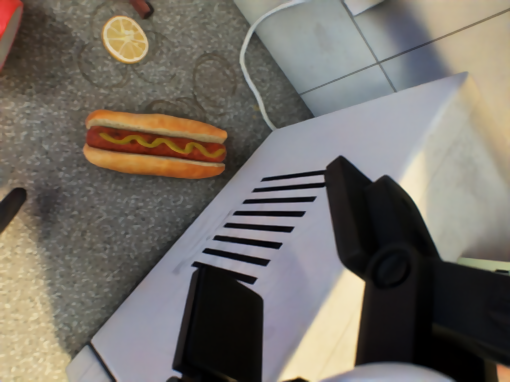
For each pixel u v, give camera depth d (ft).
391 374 0.171
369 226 0.318
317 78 1.690
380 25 1.338
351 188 0.344
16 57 1.244
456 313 0.228
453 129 0.942
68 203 1.304
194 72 1.560
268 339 0.724
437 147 0.907
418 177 0.867
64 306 1.288
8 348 1.206
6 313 1.205
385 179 0.347
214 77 1.607
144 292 1.276
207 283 0.464
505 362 0.235
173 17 1.523
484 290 0.223
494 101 1.293
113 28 1.393
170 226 1.485
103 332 1.250
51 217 1.277
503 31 1.131
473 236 0.971
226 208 1.359
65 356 1.285
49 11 1.298
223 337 0.433
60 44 1.311
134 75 1.435
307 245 0.866
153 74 1.473
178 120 1.378
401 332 0.227
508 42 1.143
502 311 0.206
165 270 1.299
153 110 1.467
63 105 1.308
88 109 1.348
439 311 0.237
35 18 1.276
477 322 0.216
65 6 1.324
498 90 1.259
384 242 0.302
